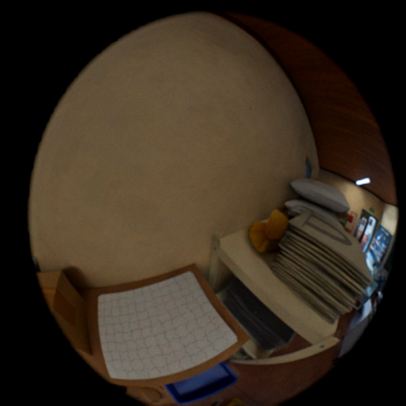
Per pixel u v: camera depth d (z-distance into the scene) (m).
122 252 0.185
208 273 0.397
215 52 0.099
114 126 0.100
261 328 0.221
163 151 0.176
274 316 0.232
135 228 0.192
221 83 0.164
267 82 0.219
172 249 0.265
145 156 0.160
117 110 0.088
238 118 0.233
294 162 0.557
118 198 0.153
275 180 0.453
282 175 0.487
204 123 0.195
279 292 0.160
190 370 0.070
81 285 0.107
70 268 0.082
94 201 0.121
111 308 0.116
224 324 0.156
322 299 0.094
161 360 0.070
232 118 0.224
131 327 0.105
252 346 0.228
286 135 0.402
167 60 0.076
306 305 0.117
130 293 0.173
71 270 0.084
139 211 0.188
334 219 0.307
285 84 0.269
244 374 0.435
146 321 0.131
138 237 0.202
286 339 0.147
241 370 0.505
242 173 0.313
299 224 0.156
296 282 0.148
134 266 0.213
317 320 0.078
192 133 0.192
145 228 0.206
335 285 0.073
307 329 0.076
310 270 0.124
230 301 0.380
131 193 0.167
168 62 0.081
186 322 0.153
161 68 0.084
